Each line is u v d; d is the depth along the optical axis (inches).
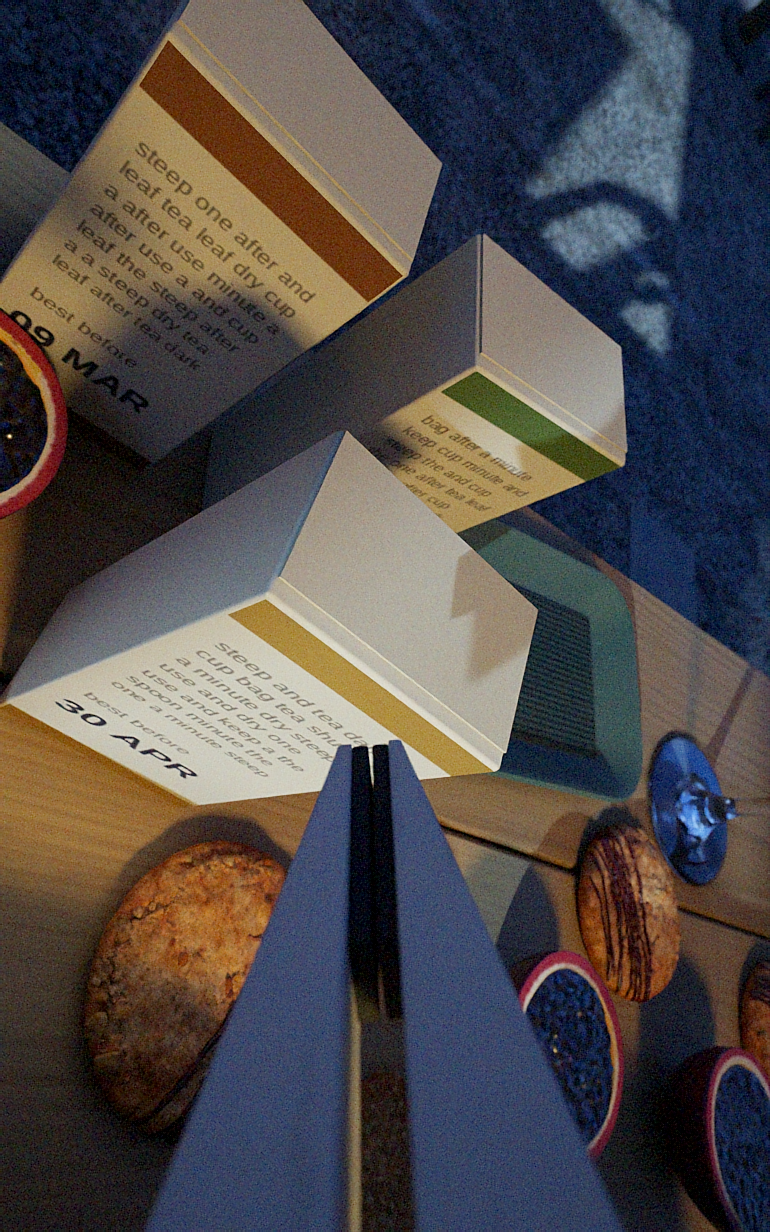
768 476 121.84
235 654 5.93
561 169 99.48
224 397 8.81
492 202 86.59
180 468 10.84
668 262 115.25
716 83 149.34
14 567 9.05
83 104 53.93
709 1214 13.02
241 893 9.37
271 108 6.24
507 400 7.79
